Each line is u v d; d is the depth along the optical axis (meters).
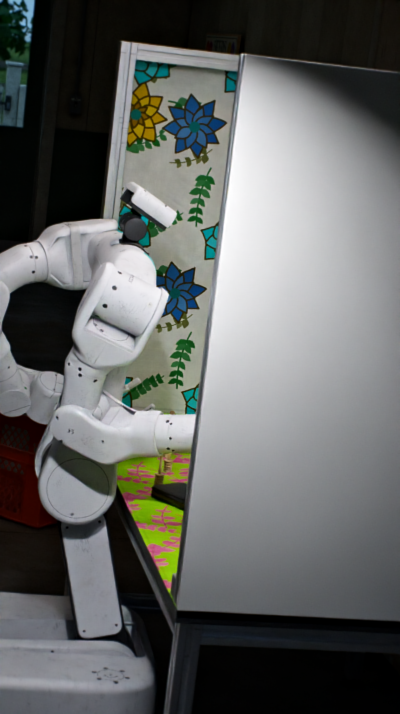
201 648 4.449
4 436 6.507
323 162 2.551
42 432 5.778
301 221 2.565
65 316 9.480
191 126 3.959
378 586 2.721
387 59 6.348
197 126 3.962
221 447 2.619
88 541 3.300
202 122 3.962
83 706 3.156
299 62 2.511
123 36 10.496
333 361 2.623
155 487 3.305
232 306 2.573
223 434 2.615
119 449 3.099
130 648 3.361
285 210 2.556
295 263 2.577
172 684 2.707
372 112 2.549
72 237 3.390
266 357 2.601
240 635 2.721
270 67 2.504
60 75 10.476
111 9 10.447
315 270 2.586
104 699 3.159
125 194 3.260
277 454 2.639
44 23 10.497
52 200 10.634
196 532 2.641
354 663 4.288
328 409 2.639
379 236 2.594
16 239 10.756
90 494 3.225
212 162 3.988
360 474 2.673
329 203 2.567
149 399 4.085
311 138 2.539
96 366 3.045
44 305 9.778
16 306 9.623
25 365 7.945
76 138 10.578
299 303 2.592
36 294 10.156
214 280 2.590
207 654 4.410
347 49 6.777
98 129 10.591
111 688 3.164
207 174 3.992
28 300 9.891
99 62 10.503
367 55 6.480
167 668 4.277
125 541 5.321
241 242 2.554
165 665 4.296
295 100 2.522
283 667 4.383
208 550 2.652
